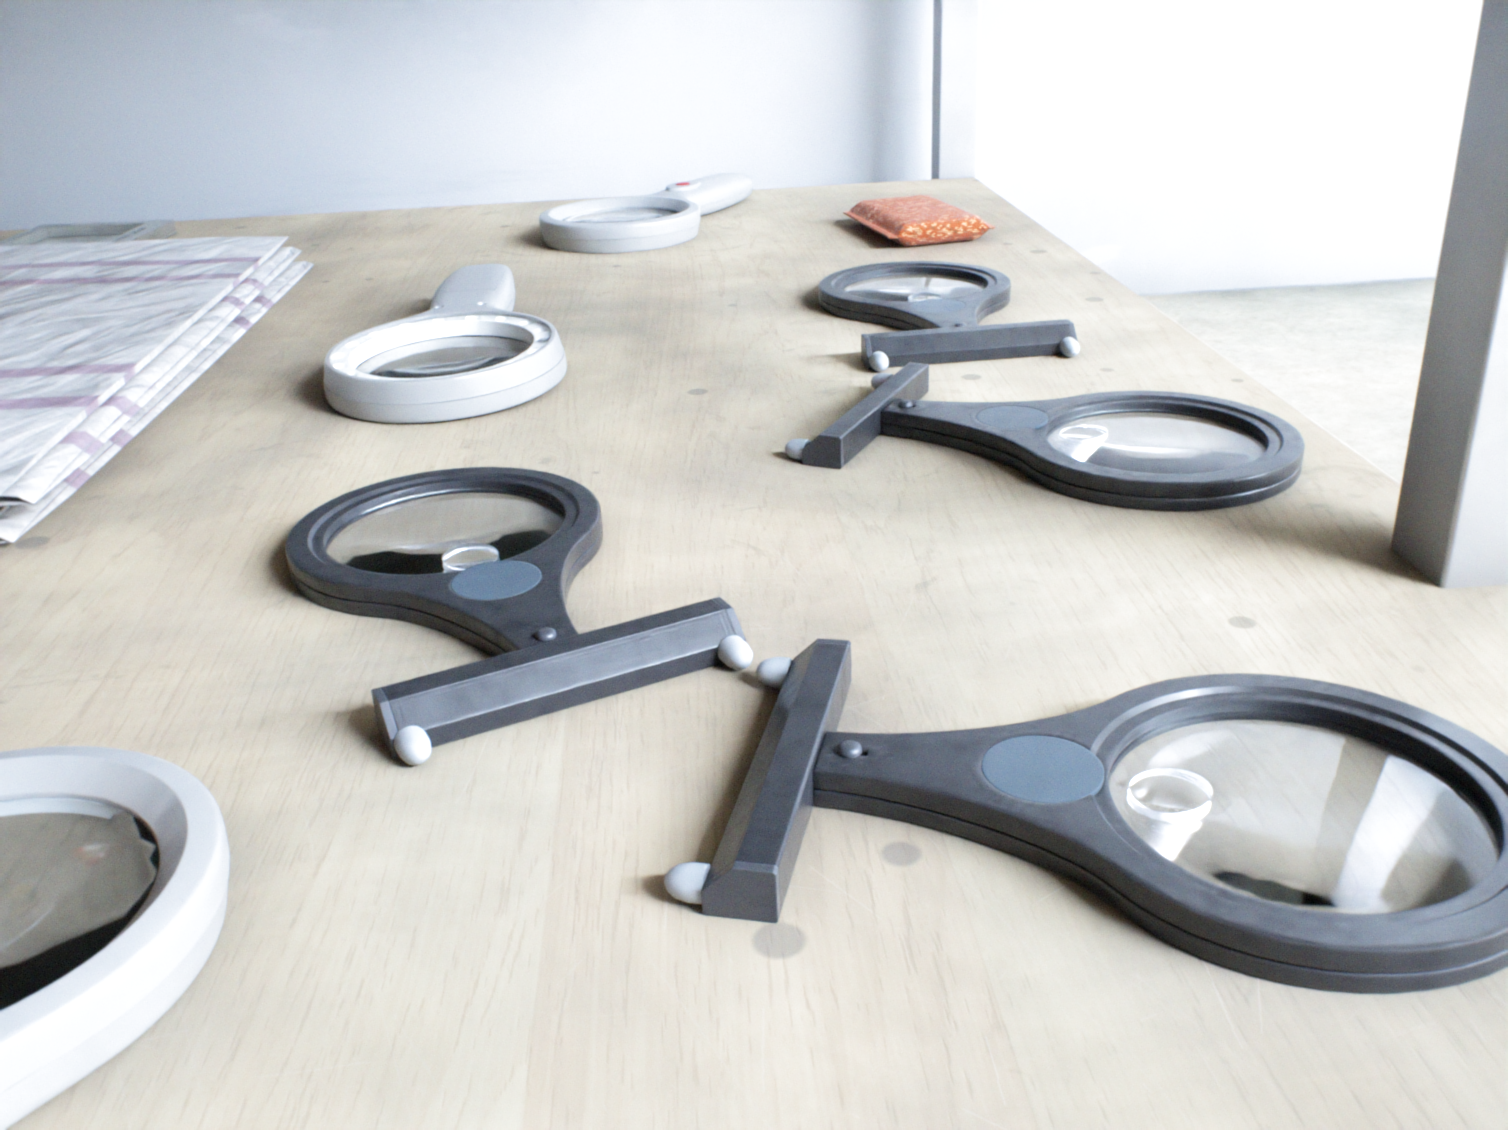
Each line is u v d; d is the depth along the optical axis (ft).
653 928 1.140
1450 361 1.596
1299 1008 1.026
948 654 1.550
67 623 1.722
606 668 1.487
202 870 1.114
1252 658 1.512
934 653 1.554
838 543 1.846
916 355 2.575
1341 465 2.028
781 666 1.477
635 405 2.438
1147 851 1.145
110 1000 1.003
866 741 1.310
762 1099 0.967
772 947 1.113
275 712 1.495
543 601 1.622
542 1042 1.027
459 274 3.017
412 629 1.665
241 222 4.332
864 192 4.347
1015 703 1.446
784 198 4.309
